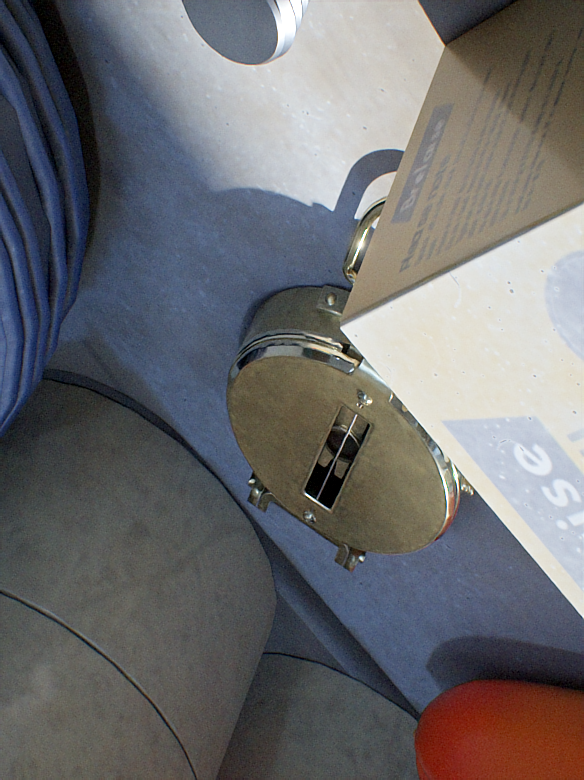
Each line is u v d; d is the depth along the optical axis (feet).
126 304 1.770
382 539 1.728
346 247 1.606
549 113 1.263
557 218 1.196
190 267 1.702
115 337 1.806
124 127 1.629
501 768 1.780
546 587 1.768
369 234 1.586
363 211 1.573
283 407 1.673
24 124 1.541
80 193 1.638
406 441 1.633
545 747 1.764
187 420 1.838
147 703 1.792
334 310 1.626
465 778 1.797
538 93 1.287
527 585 1.778
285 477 1.732
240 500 1.880
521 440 1.331
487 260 1.241
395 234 1.339
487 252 1.238
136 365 1.819
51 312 1.655
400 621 1.893
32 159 1.557
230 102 1.560
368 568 1.862
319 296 1.642
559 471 1.335
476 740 1.797
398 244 1.329
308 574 1.908
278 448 1.710
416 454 1.638
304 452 1.699
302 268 1.644
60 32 1.592
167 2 1.522
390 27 1.445
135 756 1.777
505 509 1.382
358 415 1.638
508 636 1.836
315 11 1.465
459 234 1.272
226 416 1.810
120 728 1.772
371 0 1.436
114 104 1.617
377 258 1.342
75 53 1.599
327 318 1.629
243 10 1.141
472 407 1.331
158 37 1.549
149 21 1.543
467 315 1.279
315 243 1.619
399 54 1.457
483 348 1.292
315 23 1.472
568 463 1.326
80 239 1.649
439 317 1.291
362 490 1.698
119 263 1.739
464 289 1.265
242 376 1.670
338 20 1.461
